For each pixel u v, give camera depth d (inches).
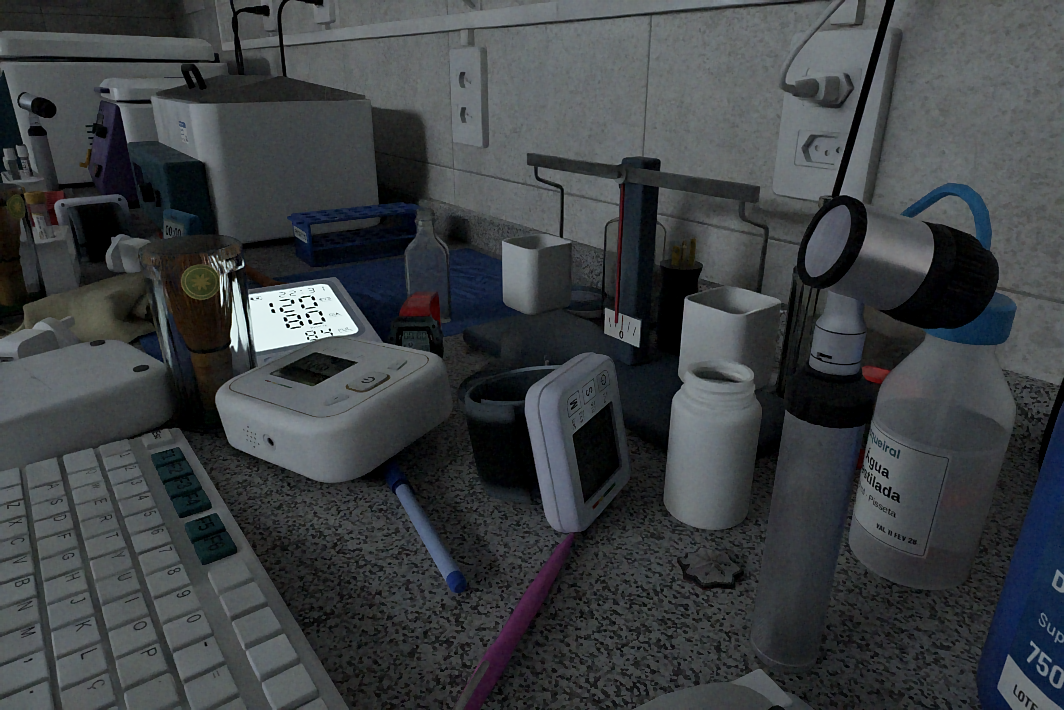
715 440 14.17
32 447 16.71
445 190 42.36
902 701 10.99
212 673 10.64
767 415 18.91
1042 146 17.05
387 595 13.20
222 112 35.52
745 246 24.98
